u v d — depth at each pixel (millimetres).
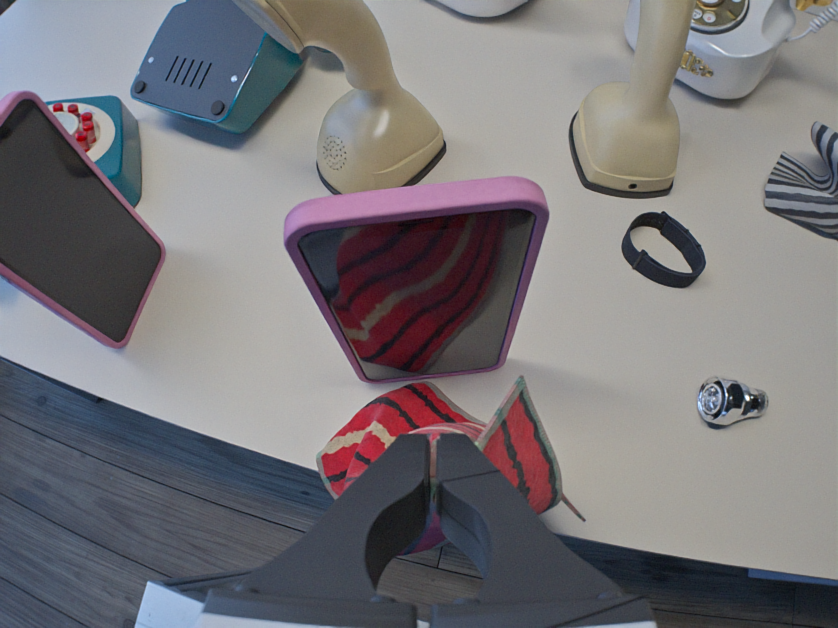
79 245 314
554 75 484
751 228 391
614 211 406
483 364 339
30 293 277
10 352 389
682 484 309
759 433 318
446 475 133
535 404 342
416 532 137
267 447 341
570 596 95
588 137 398
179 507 1032
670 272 356
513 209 178
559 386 346
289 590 99
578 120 417
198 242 422
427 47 515
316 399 354
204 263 412
